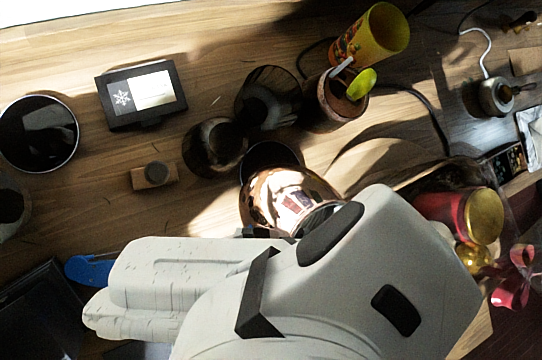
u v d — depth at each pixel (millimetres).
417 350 120
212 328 113
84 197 459
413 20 699
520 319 2100
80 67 467
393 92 664
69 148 448
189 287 180
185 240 240
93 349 447
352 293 115
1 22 367
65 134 447
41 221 437
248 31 563
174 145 508
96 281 438
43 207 439
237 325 102
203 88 529
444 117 779
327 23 620
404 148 615
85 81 468
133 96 475
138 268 197
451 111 789
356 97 483
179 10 453
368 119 637
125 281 183
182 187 508
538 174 905
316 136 595
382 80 656
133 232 479
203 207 517
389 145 603
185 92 519
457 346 686
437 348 122
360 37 519
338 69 471
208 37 537
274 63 575
